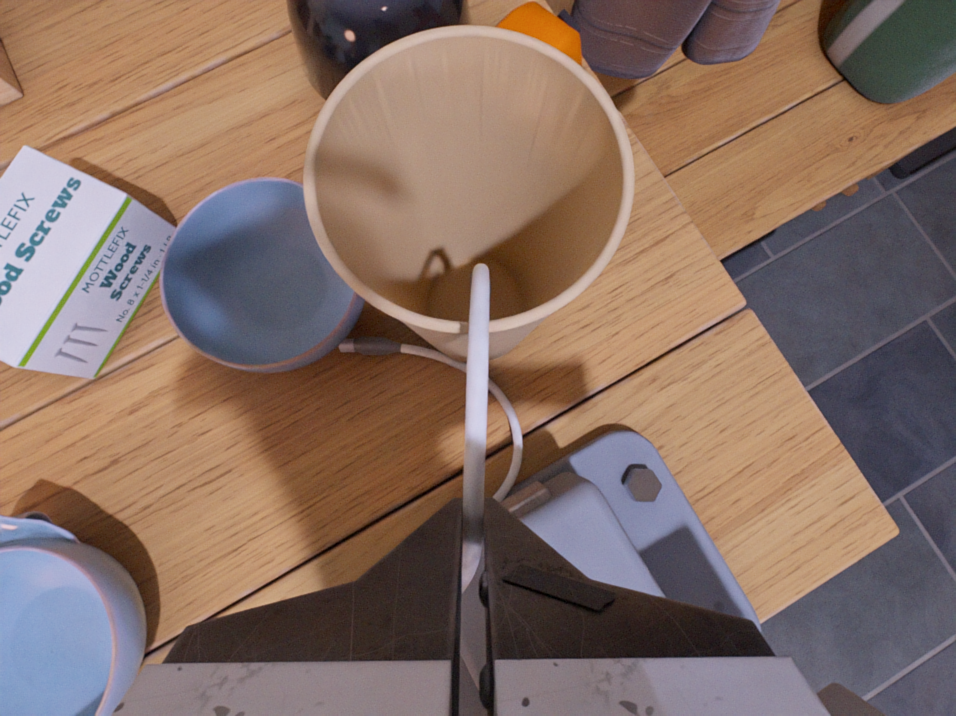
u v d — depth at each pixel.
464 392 0.279
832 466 0.274
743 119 0.793
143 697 0.057
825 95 0.801
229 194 0.258
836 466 0.274
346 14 0.253
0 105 0.303
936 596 1.116
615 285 0.290
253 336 0.272
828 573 0.265
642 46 0.420
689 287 0.290
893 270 1.238
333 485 0.270
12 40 0.312
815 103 0.799
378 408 0.277
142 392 0.277
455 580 0.083
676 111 0.794
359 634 0.069
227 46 0.313
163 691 0.058
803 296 1.225
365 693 0.058
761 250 1.243
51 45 0.312
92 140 0.302
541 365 0.282
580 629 0.070
